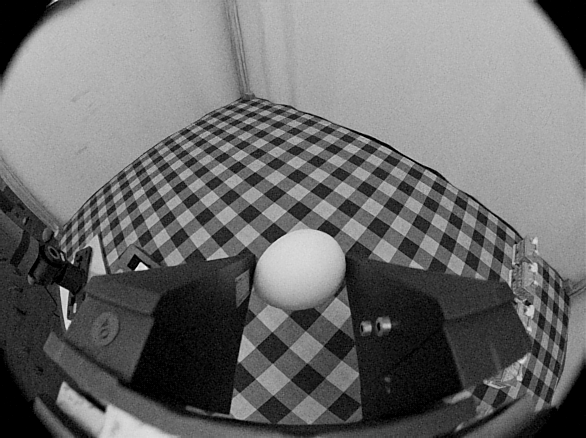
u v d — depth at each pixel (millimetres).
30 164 251
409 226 370
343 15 326
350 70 439
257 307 301
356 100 496
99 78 331
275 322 286
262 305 303
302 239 103
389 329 51
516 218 322
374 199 413
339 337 267
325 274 96
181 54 486
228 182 466
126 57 356
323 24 378
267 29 480
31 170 261
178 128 654
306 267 95
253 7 438
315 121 610
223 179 473
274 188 445
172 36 418
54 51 154
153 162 555
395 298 51
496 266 294
